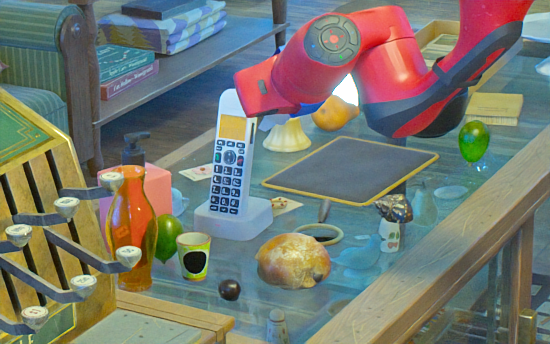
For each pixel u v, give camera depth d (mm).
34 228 1627
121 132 5501
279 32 6002
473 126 2399
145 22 5718
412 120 1900
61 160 1677
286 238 2058
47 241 1755
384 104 1904
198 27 5792
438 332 2434
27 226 1502
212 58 5610
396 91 1897
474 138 2394
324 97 1978
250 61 6221
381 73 1910
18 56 4683
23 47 4661
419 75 1905
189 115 5623
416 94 1881
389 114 1899
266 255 2055
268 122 2150
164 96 5865
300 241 2049
